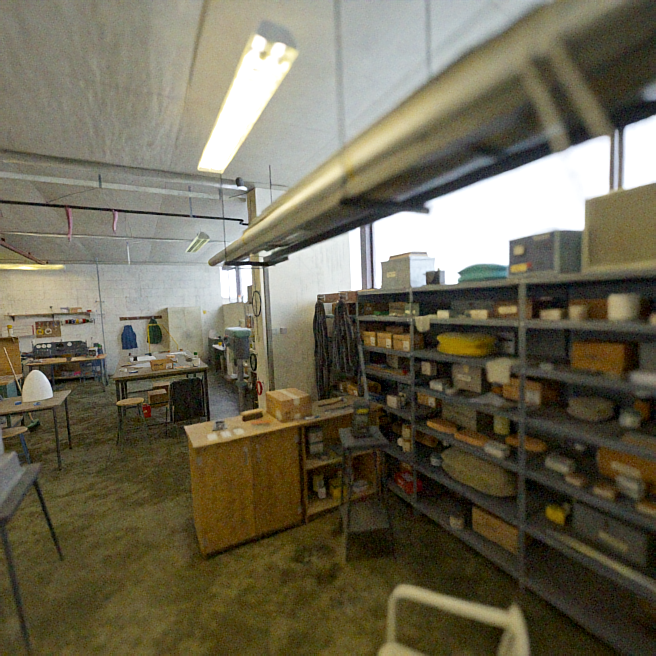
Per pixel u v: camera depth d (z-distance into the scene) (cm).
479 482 251.1
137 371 526.7
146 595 228.1
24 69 191.6
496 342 269.0
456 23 172.8
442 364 331.4
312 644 190.8
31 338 938.1
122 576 245.2
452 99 93.9
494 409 225.4
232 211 493.9
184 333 1077.3
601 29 66.0
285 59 159.8
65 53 180.2
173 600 223.3
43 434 540.9
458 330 311.9
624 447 166.1
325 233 234.7
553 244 188.1
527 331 256.5
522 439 210.8
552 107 92.7
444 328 326.0
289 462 283.4
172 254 857.9
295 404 292.0
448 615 205.0
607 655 178.9
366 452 324.8
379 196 168.3
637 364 197.2
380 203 149.8
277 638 195.1
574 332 228.9
